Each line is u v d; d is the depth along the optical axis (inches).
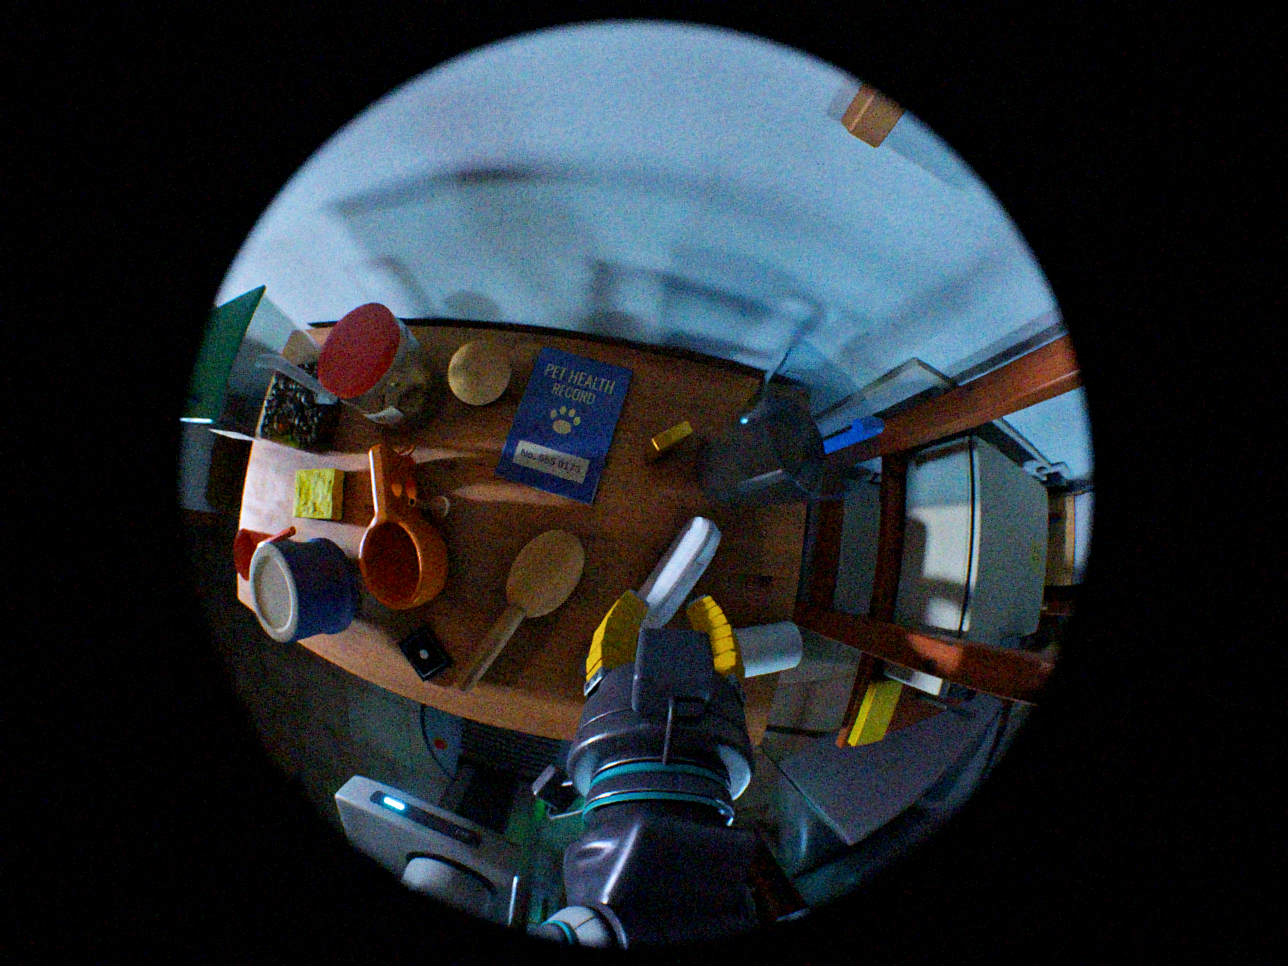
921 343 9.82
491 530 12.99
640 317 13.29
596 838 2.96
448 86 3.18
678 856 2.54
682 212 7.68
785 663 11.62
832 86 2.65
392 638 11.72
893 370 12.28
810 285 9.32
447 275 11.03
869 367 12.75
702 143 5.29
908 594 14.23
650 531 13.71
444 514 12.63
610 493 13.74
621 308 12.85
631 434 14.17
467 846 9.92
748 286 10.24
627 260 10.05
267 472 11.62
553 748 30.03
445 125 4.41
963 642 8.50
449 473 13.08
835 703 43.79
